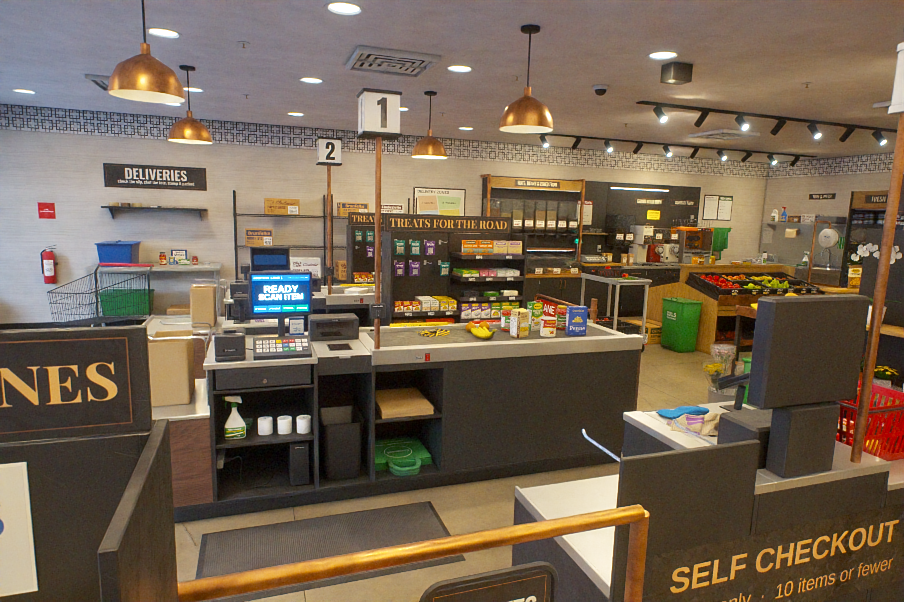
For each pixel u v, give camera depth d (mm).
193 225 7787
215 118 7512
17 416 808
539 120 3441
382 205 8197
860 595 1980
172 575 913
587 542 1852
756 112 5977
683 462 1612
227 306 4853
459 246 5421
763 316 1706
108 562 569
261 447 3661
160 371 2966
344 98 5901
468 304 5210
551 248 9410
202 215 7805
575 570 1792
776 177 10790
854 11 3077
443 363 3301
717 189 10653
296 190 8162
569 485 2241
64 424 829
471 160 8965
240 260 8058
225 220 7912
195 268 7313
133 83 2719
